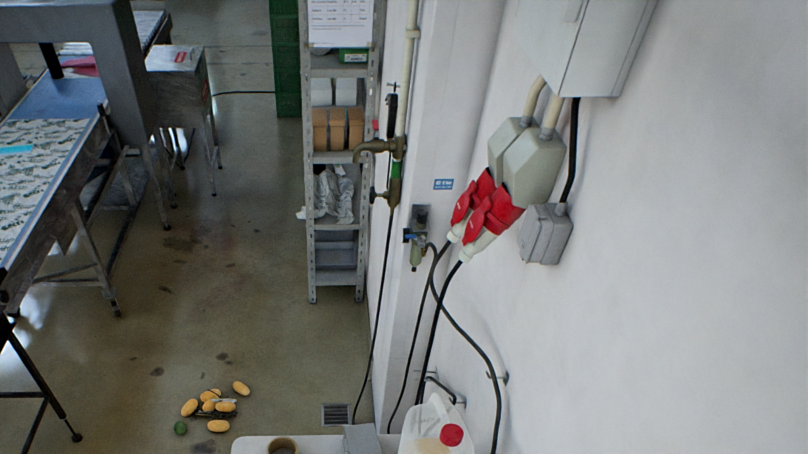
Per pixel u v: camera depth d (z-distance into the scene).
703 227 0.547
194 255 3.317
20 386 2.633
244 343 2.817
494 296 1.210
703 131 0.545
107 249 3.362
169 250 3.352
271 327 2.895
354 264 2.928
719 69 0.522
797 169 0.439
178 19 6.309
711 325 0.538
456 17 1.133
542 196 0.908
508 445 1.132
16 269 2.024
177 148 3.851
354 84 2.683
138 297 3.061
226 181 3.893
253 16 6.369
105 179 2.830
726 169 0.515
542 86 0.875
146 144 3.040
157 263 3.266
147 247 3.373
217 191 3.804
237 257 3.301
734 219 0.506
